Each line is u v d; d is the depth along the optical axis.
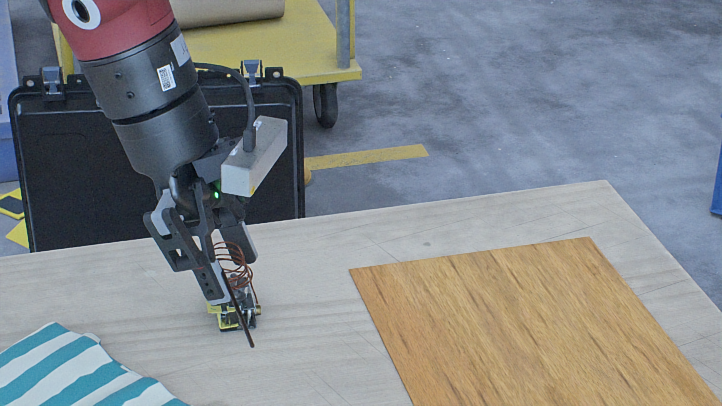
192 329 1.242
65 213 2.455
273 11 3.382
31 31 3.822
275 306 1.273
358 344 1.220
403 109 3.388
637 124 3.311
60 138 2.375
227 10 3.342
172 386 1.170
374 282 1.303
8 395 1.145
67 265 1.335
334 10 3.941
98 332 1.239
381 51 3.691
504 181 3.073
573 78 3.537
